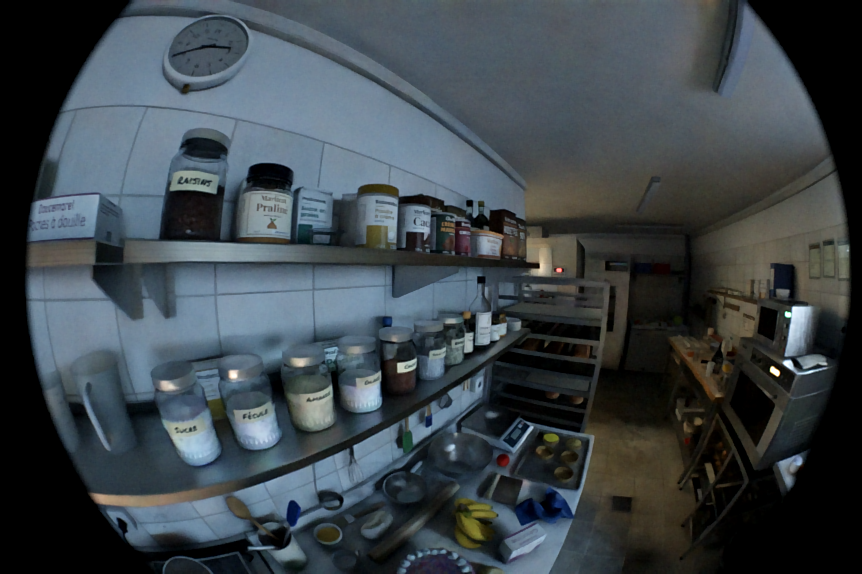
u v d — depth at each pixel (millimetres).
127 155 175
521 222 1120
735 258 1496
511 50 594
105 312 165
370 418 439
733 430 559
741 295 1212
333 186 619
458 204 1116
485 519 579
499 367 1606
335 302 645
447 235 621
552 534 457
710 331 1930
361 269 713
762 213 867
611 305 4084
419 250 538
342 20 446
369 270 737
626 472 1317
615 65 524
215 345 384
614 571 423
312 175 565
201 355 354
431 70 735
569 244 3114
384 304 790
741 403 633
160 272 243
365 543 450
